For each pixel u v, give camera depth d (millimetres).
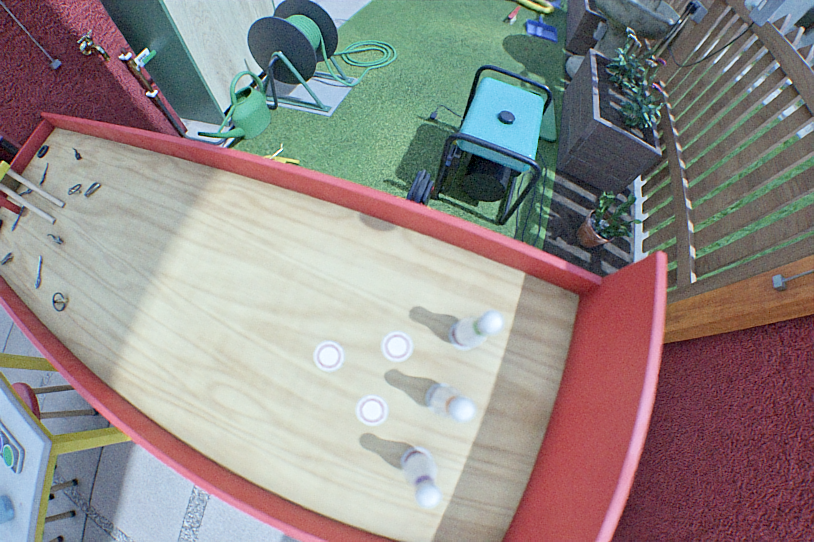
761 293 441
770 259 457
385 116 1347
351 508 393
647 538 546
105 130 527
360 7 1711
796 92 399
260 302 480
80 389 343
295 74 1152
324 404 440
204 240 507
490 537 384
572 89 1339
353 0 1751
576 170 1265
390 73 1455
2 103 414
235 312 473
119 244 495
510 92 933
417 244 524
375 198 469
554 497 331
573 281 474
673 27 885
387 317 485
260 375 446
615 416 300
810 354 336
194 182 544
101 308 454
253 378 444
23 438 360
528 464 424
